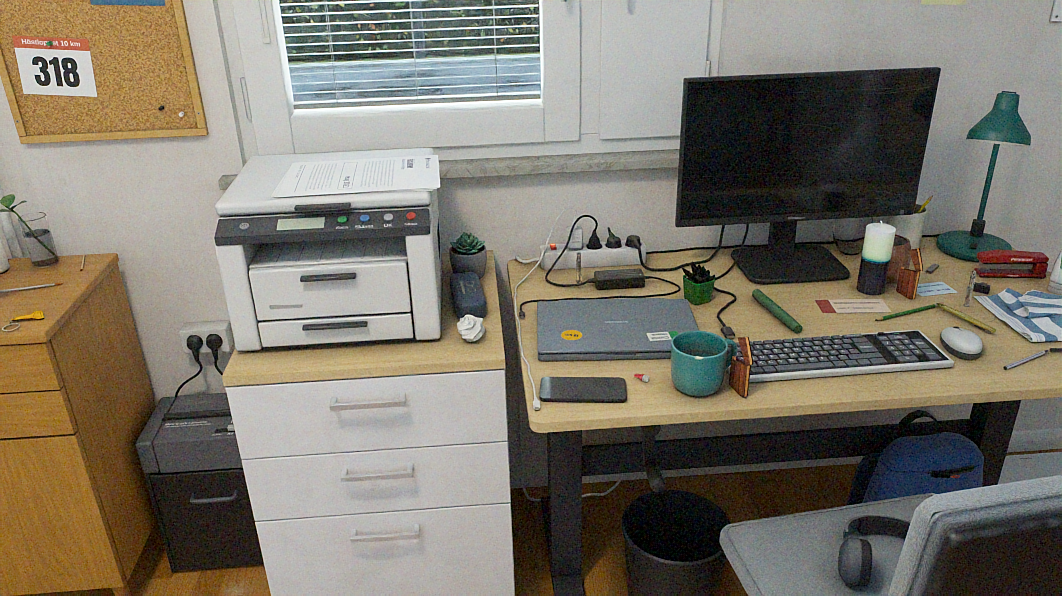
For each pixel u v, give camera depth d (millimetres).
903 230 1953
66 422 1669
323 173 1639
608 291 1831
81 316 1737
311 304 1561
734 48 1883
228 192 1565
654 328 1626
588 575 2067
